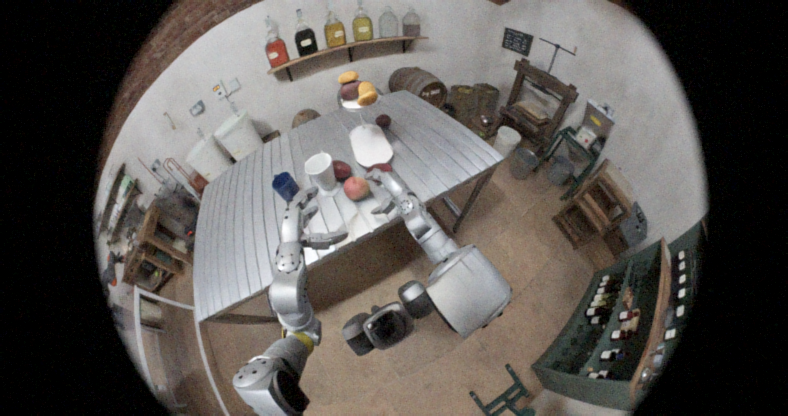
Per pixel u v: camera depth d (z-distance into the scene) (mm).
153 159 495
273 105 1168
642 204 710
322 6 686
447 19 1155
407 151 692
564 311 927
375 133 743
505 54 1564
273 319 799
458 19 1175
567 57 886
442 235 354
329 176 518
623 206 615
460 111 2034
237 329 891
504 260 1221
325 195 582
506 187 1593
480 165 648
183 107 544
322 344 935
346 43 1046
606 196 949
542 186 1602
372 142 708
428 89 1299
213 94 707
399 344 954
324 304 1089
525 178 1659
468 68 1835
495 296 133
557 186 1604
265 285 420
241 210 568
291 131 843
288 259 229
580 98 1054
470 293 134
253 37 599
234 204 590
